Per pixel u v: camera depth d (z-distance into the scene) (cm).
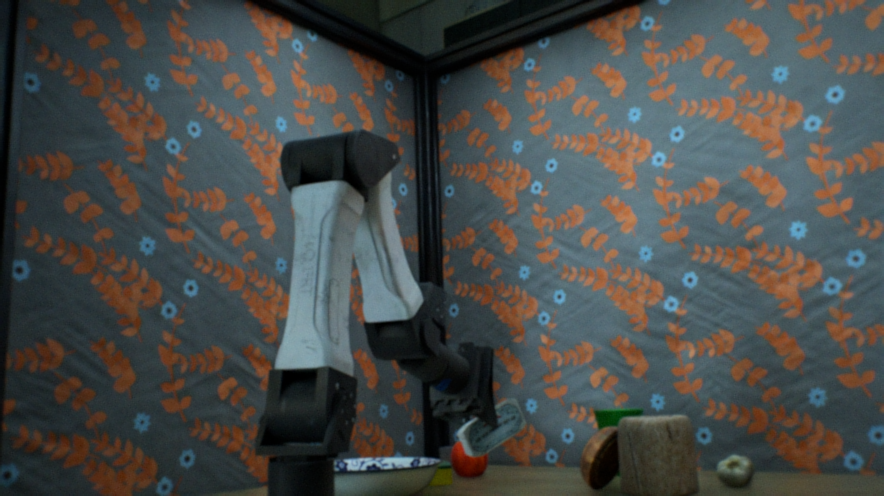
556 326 150.5
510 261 159.0
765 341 125.8
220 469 123.5
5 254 98.5
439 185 172.8
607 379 142.5
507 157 162.5
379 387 154.7
